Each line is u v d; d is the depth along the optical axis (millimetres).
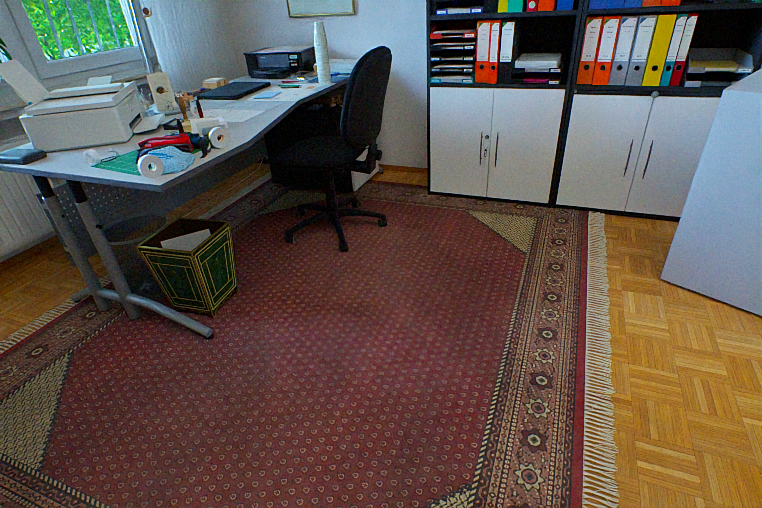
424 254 2355
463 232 2533
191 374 1710
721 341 1704
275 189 3246
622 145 2400
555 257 2255
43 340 1936
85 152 1570
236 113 2154
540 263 2217
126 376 1722
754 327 1758
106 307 2085
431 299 2021
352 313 1969
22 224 2430
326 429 1461
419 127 3202
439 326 1861
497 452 1355
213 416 1534
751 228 1696
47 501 1307
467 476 1295
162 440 1463
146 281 2074
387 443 1404
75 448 1457
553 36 2589
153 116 2073
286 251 2469
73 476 1371
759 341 1692
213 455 1404
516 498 1232
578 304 1928
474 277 2148
